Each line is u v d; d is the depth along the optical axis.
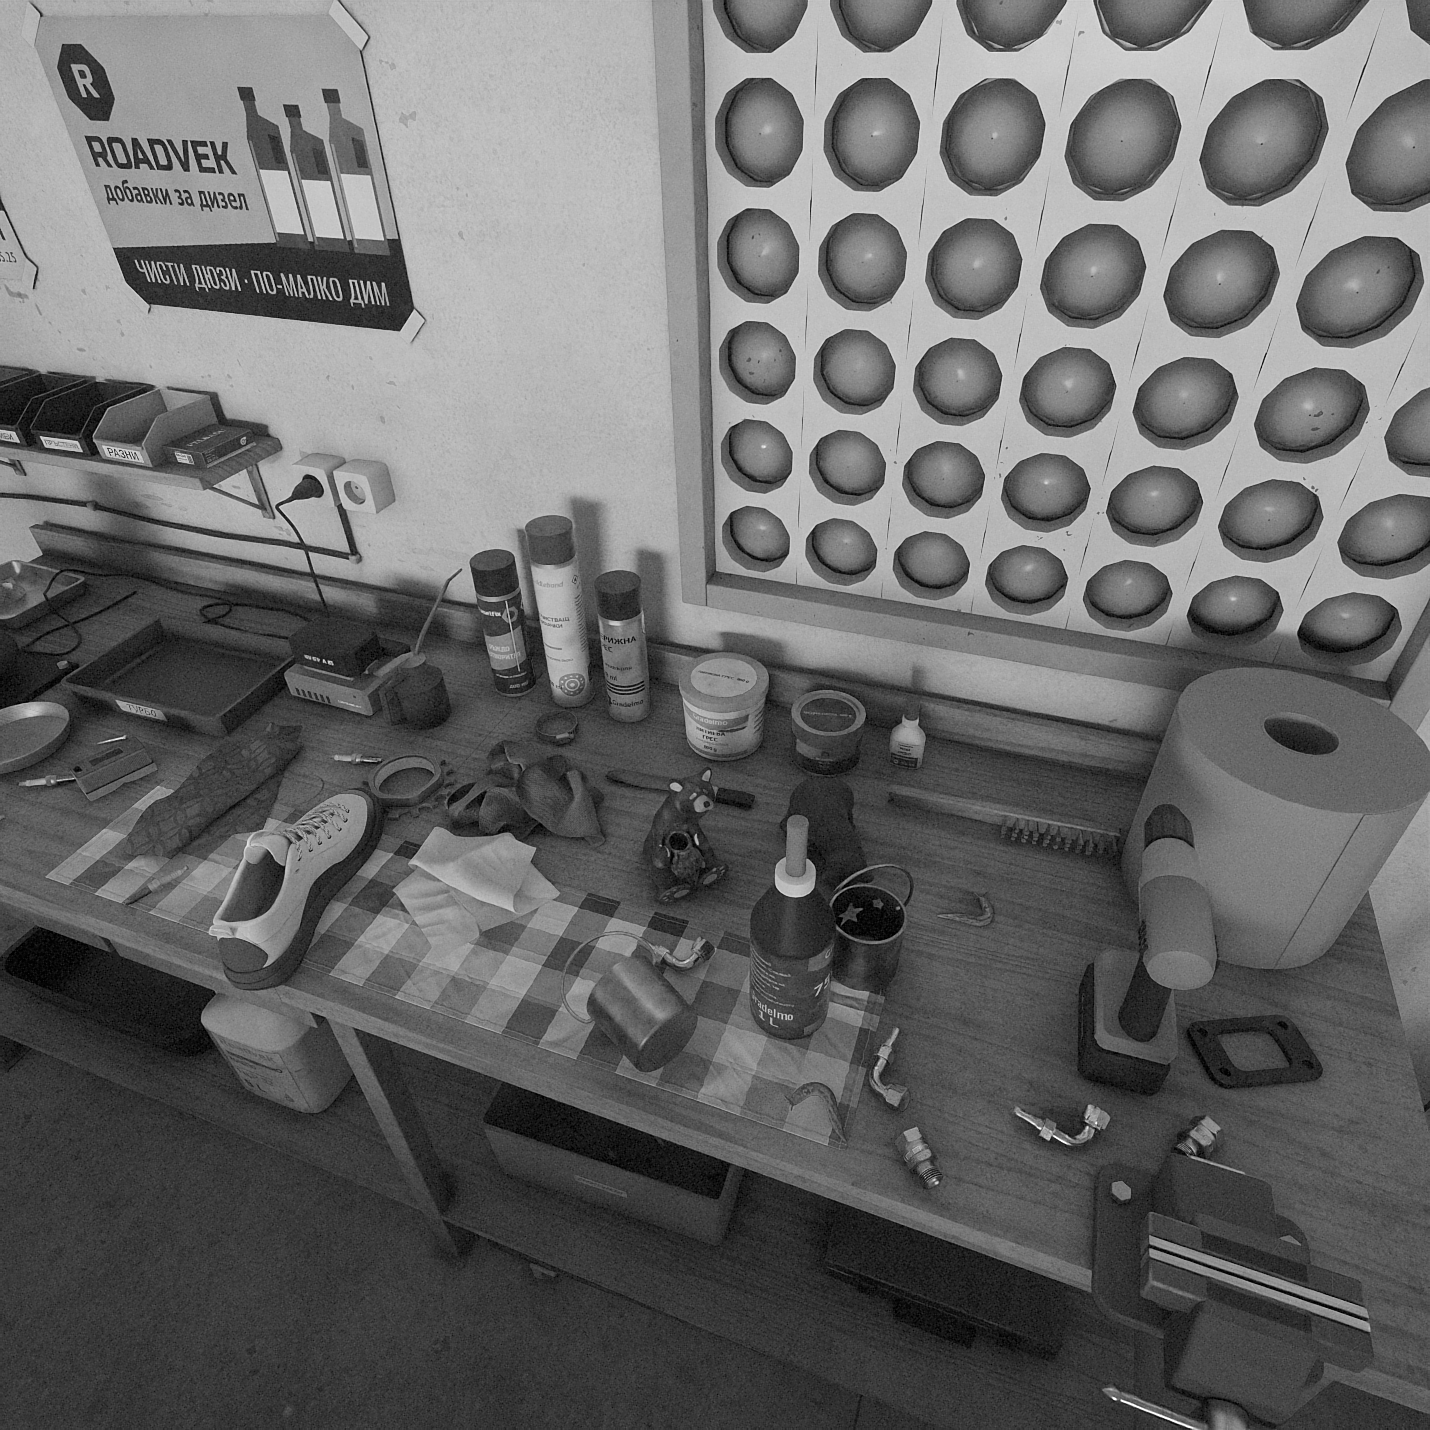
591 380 1.211
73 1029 1.748
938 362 1.088
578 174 1.060
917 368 1.101
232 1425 1.391
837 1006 0.970
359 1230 1.611
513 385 1.257
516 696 1.418
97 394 1.508
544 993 0.989
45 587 1.711
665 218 1.044
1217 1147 0.831
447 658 1.506
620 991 0.897
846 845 1.066
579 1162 1.381
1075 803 1.210
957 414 1.142
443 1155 1.544
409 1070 1.669
